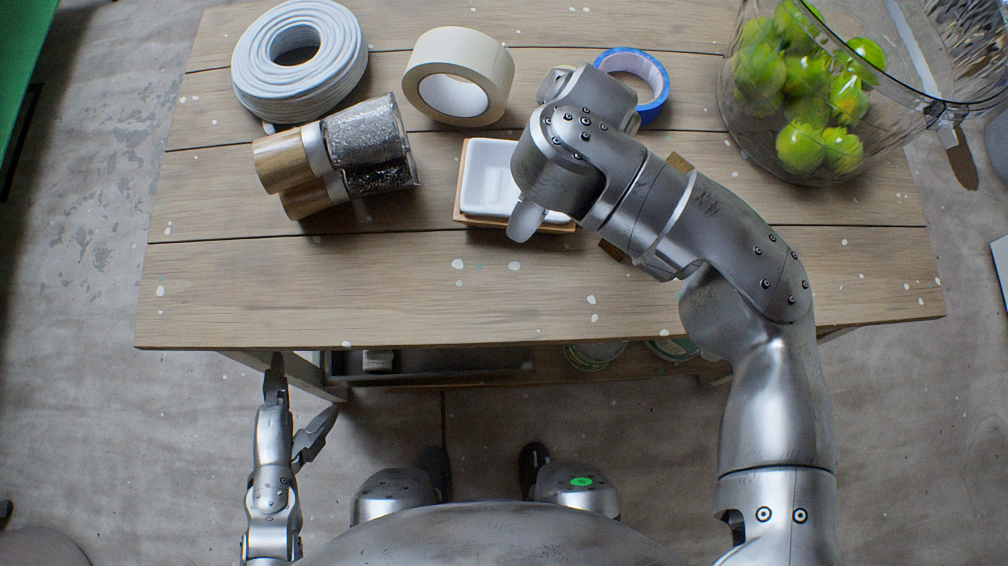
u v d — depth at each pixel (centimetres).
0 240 142.5
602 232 32.7
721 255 29.9
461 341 57.7
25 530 109.8
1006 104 173.2
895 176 66.0
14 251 141.6
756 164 65.2
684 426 134.0
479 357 111.2
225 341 56.8
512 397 135.1
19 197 147.2
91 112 157.2
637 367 115.4
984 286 148.4
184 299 57.9
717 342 32.6
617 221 31.4
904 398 136.9
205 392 132.4
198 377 133.4
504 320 58.5
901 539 124.7
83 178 149.7
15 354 132.0
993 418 135.2
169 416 130.0
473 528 27.1
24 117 156.7
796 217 63.3
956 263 150.4
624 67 67.9
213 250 59.8
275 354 66.3
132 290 139.5
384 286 59.2
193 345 56.5
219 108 65.4
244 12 70.5
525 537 26.0
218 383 133.3
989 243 153.4
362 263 59.8
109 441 126.8
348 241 60.5
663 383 137.1
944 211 156.0
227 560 120.0
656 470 130.7
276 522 48.4
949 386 138.1
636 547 25.6
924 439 133.3
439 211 61.9
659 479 130.0
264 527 47.3
